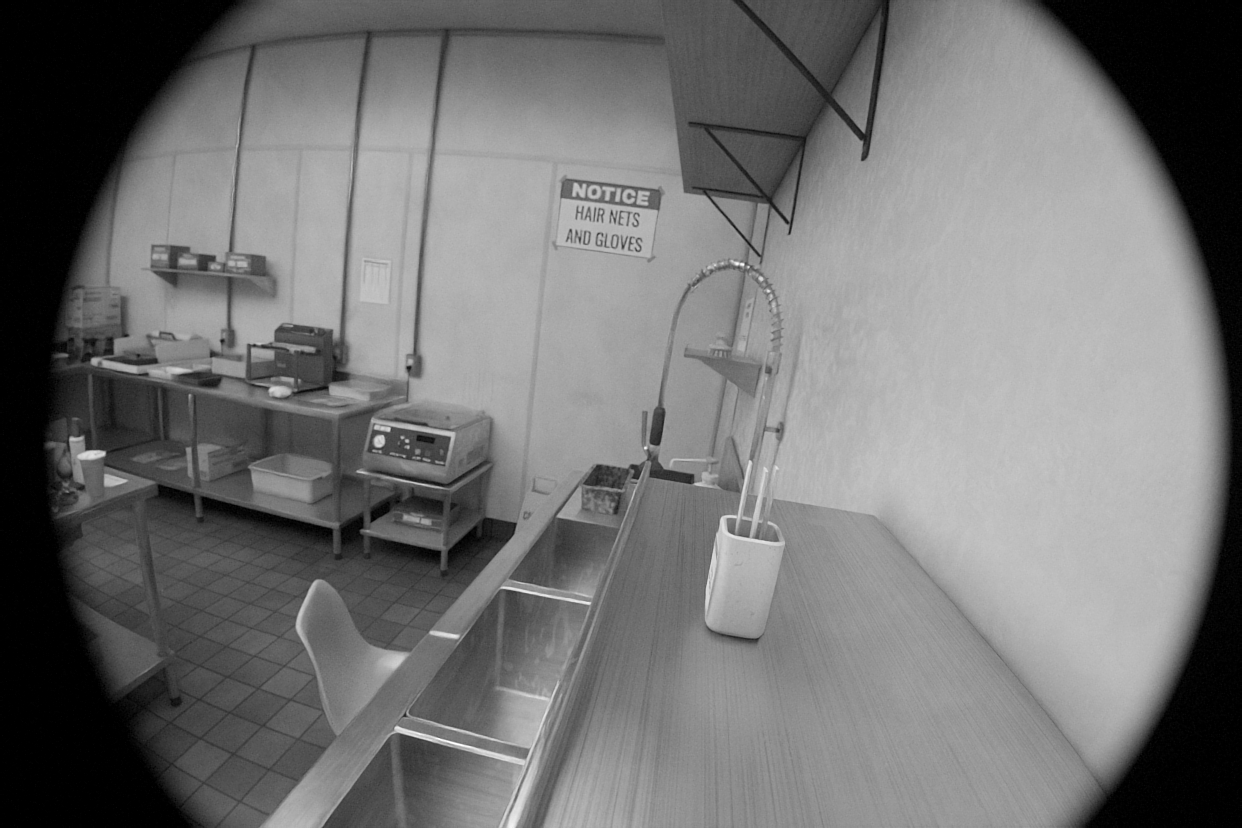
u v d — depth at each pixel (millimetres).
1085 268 269
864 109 809
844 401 721
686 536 412
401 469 2808
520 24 2724
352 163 3050
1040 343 308
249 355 2969
